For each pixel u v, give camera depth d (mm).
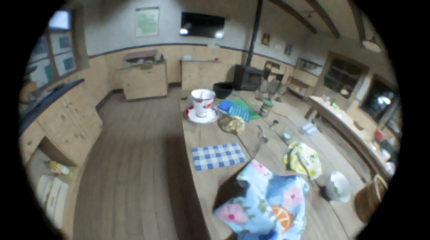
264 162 341
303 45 2546
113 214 483
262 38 2296
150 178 868
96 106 1511
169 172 959
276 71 2835
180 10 1468
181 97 666
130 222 486
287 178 242
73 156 545
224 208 194
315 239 92
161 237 457
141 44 1734
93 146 963
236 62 2682
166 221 579
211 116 517
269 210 152
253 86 2666
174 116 1691
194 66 2186
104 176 733
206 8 1551
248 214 160
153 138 1281
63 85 543
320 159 343
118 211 524
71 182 438
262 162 341
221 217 185
